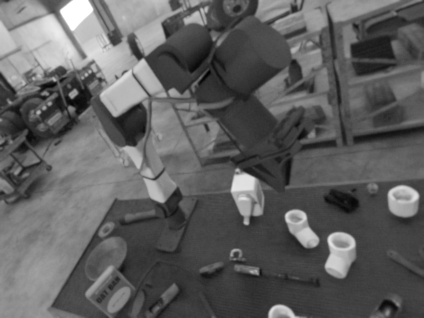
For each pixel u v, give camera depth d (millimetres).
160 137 3561
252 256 597
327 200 606
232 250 626
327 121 2106
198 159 2603
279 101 1937
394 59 1606
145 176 647
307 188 668
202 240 700
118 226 925
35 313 2179
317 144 2127
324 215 590
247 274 561
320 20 1663
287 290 508
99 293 601
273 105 1963
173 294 599
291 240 581
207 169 2578
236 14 6412
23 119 6966
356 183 618
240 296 542
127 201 1022
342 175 1790
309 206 626
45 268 2597
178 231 754
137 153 580
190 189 2464
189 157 2908
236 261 606
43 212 3620
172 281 647
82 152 4804
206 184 2408
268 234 621
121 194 2994
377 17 2847
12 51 16504
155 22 21257
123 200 1041
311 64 3216
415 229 484
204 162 2695
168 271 676
